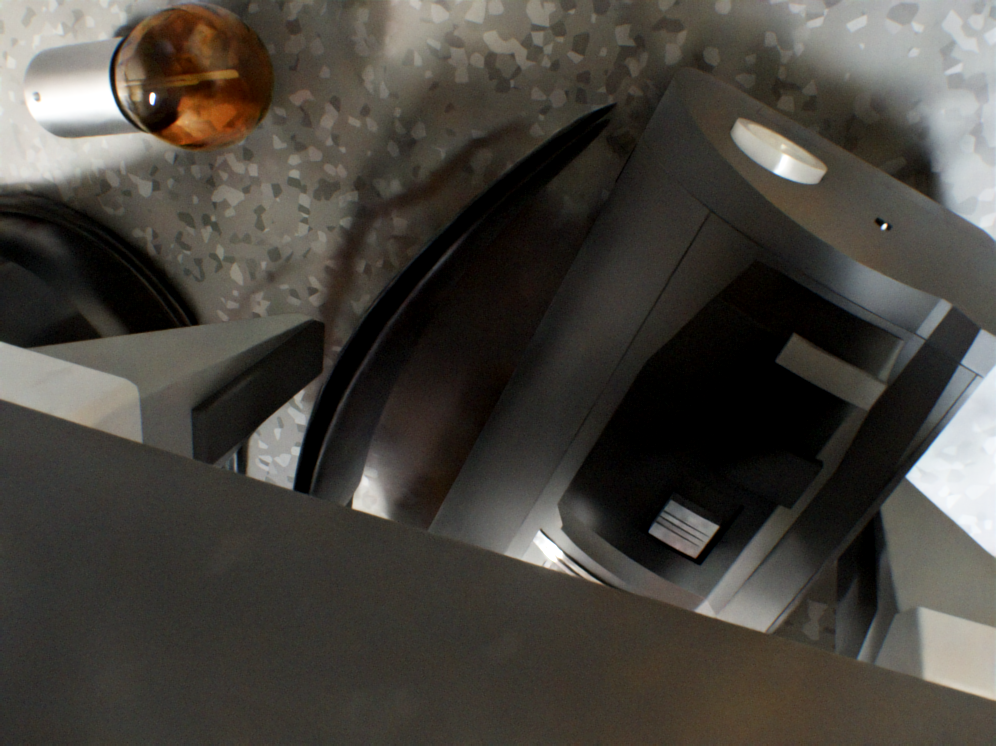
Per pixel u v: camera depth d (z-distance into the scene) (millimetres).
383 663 61
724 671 64
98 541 68
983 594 92
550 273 154
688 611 69
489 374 163
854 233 88
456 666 61
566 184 148
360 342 138
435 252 132
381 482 181
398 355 149
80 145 175
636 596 70
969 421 141
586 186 147
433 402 169
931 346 87
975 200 130
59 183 180
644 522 101
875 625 95
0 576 63
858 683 64
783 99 133
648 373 95
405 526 74
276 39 155
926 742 60
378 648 62
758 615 102
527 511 110
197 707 56
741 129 93
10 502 70
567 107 144
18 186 184
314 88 156
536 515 109
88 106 150
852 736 60
